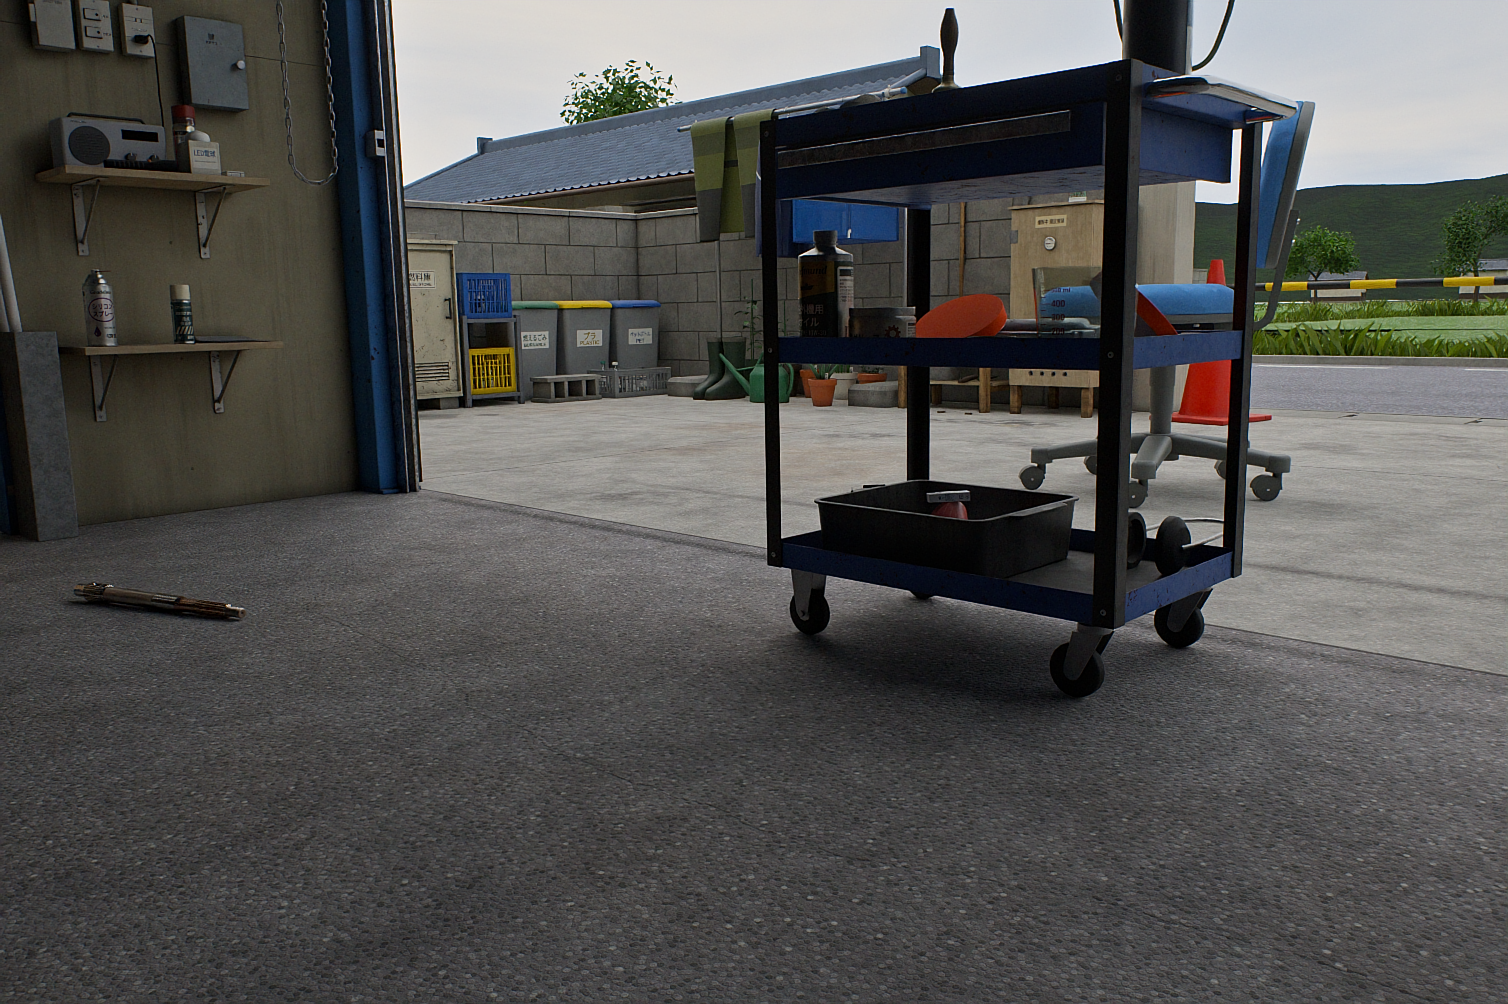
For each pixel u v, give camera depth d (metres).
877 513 1.791
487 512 3.138
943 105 1.557
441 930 1.006
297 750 1.432
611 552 2.583
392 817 1.235
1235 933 0.978
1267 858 1.109
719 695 1.608
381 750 1.427
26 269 2.896
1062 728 1.459
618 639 1.893
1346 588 2.140
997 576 1.725
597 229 7.902
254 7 3.226
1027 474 3.344
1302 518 2.835
